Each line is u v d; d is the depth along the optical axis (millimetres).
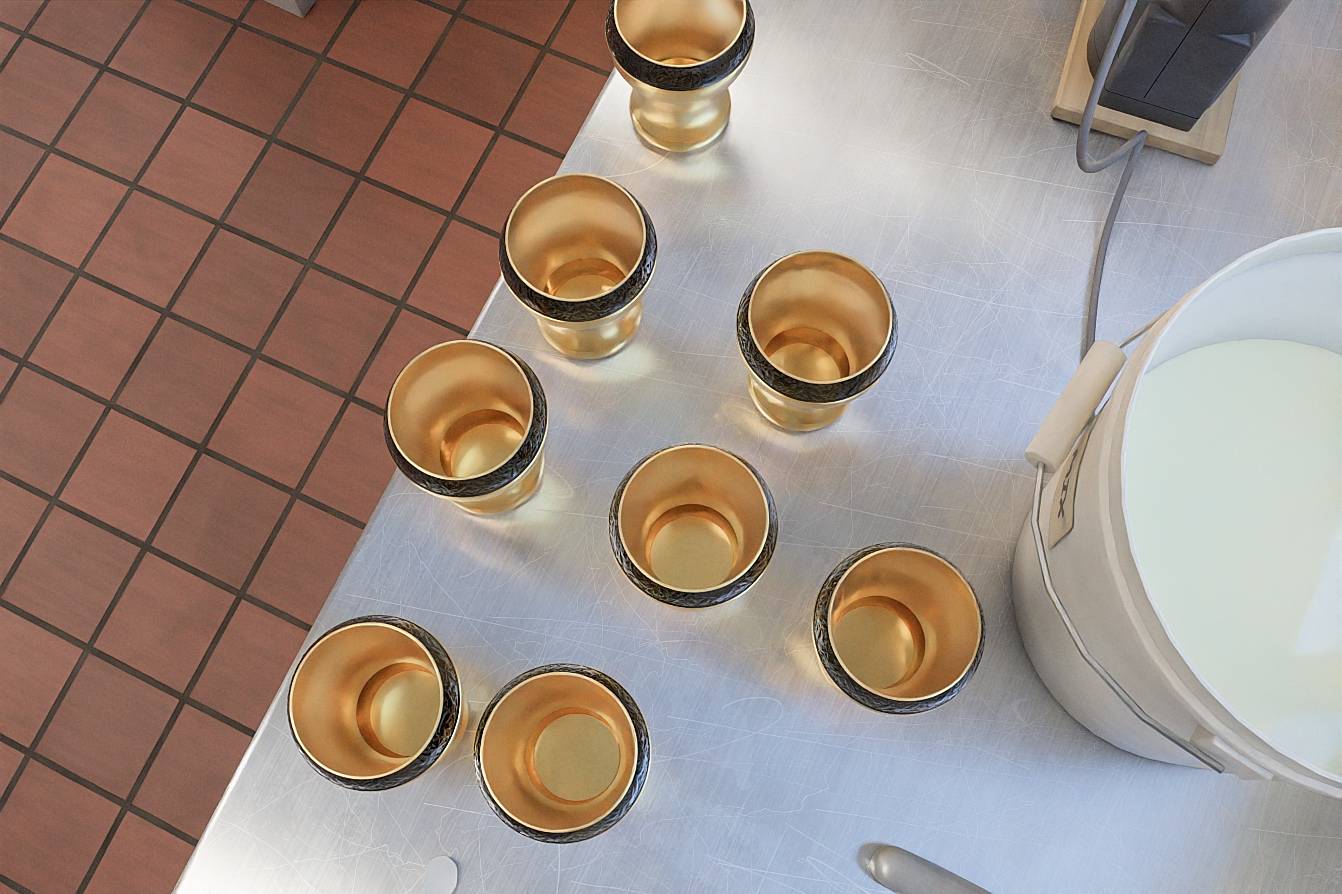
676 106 723
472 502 708
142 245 1757
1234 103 792
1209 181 777
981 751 685
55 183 1786
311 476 1663
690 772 684
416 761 586
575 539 720
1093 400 578
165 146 1799
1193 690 466
